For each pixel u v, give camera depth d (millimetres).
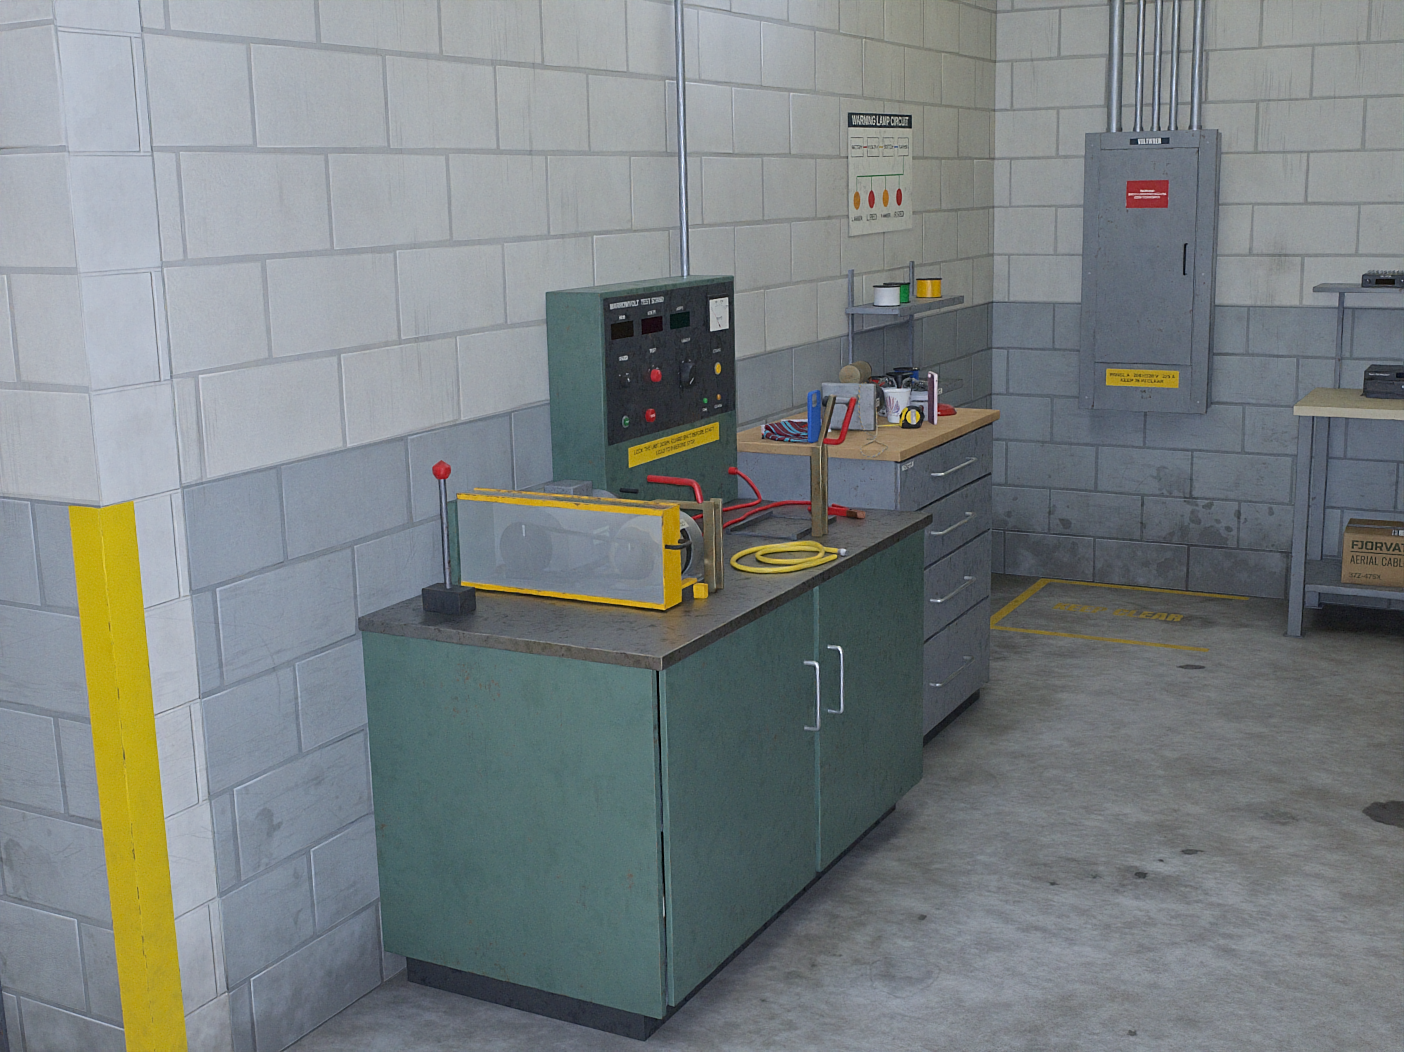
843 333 5739
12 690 3067
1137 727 5301
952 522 5129
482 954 3537
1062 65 6841
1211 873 4177
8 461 2949
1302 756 5001
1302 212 6514
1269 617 6580
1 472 2963
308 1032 3471
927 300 5988
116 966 3083
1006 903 4033
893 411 5164
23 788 3108
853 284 5741
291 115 3206
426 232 3615
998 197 7076
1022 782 4841
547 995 3513
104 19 2781
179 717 3067
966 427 5134
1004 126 7004
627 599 3540
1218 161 6578
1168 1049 3336
